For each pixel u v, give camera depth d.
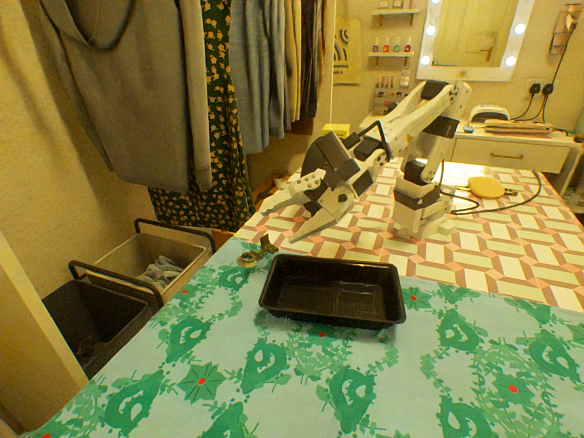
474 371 0.330
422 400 0.305
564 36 1.497
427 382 0.321
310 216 0.625
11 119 0.821
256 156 2.040
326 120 1.757
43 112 0.891
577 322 0.381
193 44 0.663
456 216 0.611
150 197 1.219
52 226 0.970
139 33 0.691
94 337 1.085
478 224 0.584
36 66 0.853
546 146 1.454
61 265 1.018
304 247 0.534
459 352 0.350
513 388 0.312
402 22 1.790
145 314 0.862
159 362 0.349
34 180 0.899
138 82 0.744
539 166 1.504
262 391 0.317
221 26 0.835
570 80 1.640
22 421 0.920
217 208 1.167
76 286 0.986
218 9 0.812
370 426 0.286
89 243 1.101
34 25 0.831
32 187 0.898
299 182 0.400
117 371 0.337
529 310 0.400
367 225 0.590
